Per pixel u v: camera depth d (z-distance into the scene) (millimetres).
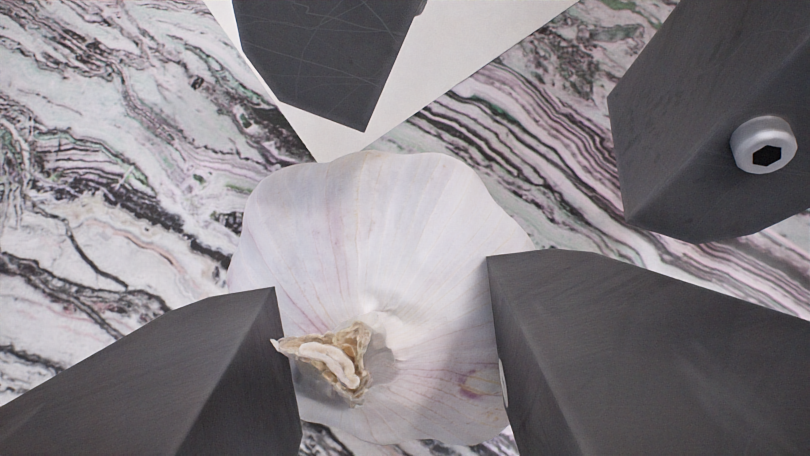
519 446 92
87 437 62
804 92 67
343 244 103
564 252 99
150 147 209
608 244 187
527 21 208
